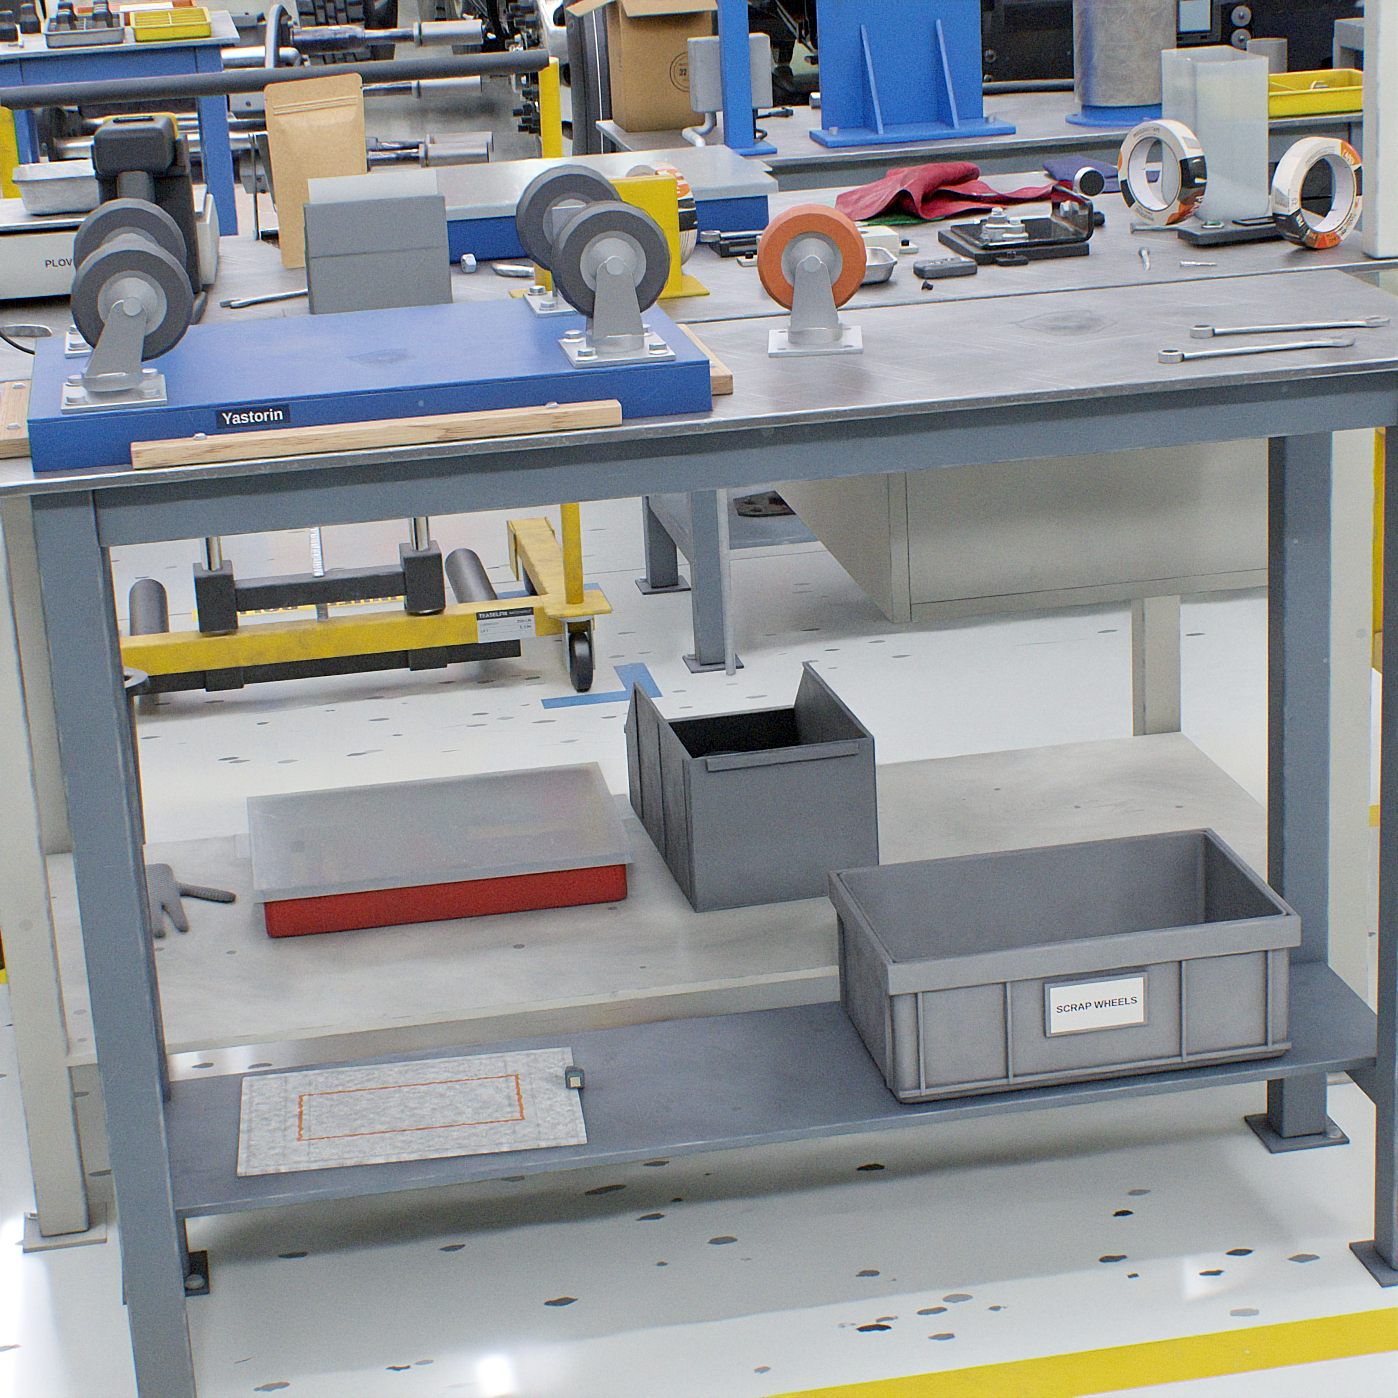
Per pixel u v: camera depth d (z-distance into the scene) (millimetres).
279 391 2592
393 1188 2868
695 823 3427
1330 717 3322
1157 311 2957
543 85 4571
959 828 3673
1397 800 2877
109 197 3155
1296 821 3193
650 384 2625
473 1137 2935
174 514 2597
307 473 2608
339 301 3093
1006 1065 2968
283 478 2606
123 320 2567
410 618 4885
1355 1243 3073
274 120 3384
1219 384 2687
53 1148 3196
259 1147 2937
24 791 3084
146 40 5985
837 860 3477
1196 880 3217
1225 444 3271
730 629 4940
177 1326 2797
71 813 2644
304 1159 2908
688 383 2631
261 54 6926
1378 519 3970
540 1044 3141
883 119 4963
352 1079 3074
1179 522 3287
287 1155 2918
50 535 2573
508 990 3277
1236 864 3110
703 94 4834
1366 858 3378
